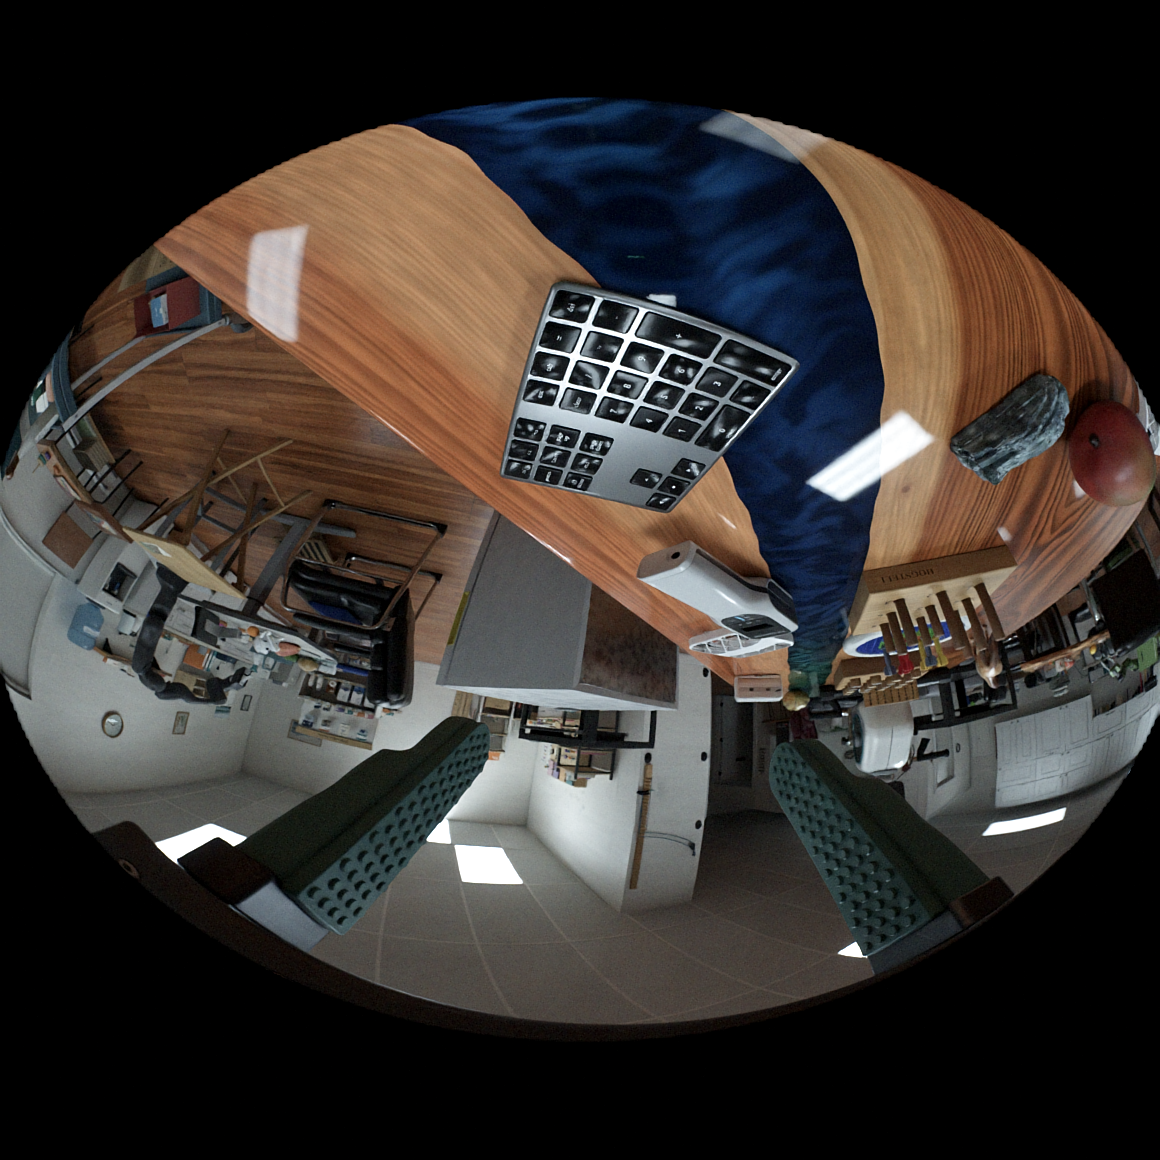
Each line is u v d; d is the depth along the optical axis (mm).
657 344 129
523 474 220
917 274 62
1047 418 77
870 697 815
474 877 2114
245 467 1146
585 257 95
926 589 273
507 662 751
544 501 261
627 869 1908
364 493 1331
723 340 122
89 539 877
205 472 797
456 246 87
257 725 3611
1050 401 69
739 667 742
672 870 1974
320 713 2795
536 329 126
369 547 1782
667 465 204
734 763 5397
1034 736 1763
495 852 2908
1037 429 85
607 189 60
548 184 57
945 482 181
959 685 1715
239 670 1315
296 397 834
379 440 1047
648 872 1923
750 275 94
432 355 146
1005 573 224
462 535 1602
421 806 51
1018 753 1854
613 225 78
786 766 71
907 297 77
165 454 987
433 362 151
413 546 1734
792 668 747
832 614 423
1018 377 83
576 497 254
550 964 798
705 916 1454
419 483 1263
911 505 211
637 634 868
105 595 1012
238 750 3110
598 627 743
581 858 2532
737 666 733
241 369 676
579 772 2707
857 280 79
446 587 2207
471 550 1728
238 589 1005
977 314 64
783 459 197
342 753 3965
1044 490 148
